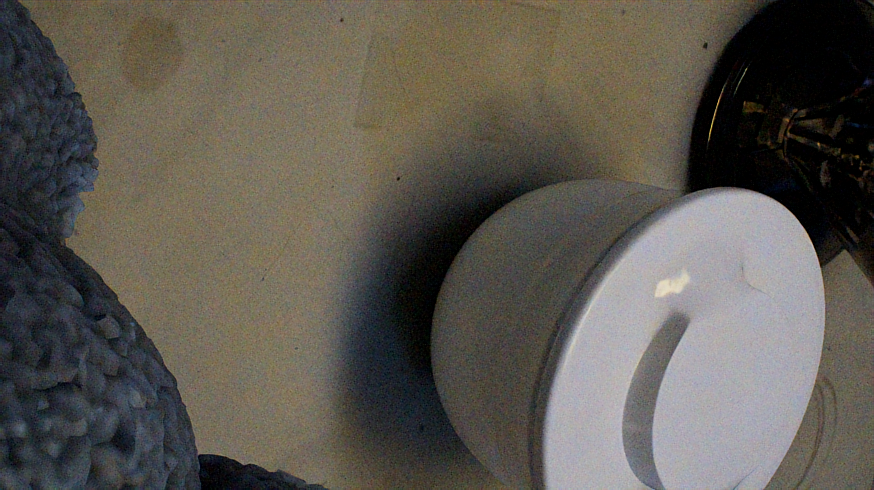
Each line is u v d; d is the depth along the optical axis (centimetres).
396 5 43.2
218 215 41.4
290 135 42.1
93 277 23.2
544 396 39.1
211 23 39.5
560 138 49.0
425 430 48.8
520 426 40.6
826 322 61.9
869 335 64.3
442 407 49.0
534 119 48.0
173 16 38.7
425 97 44.9
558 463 39.7
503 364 41.2
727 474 43.0
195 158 40.4
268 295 43.2
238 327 42.9
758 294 41.4
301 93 42.0
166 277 40.9
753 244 42.2
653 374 40.0
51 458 19.6
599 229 41.2
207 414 43.1
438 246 46.9
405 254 46.1
